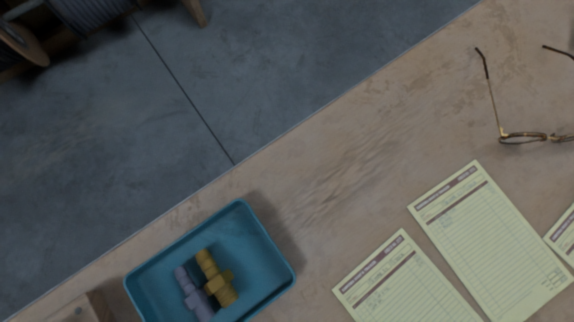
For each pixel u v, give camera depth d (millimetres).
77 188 1276
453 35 424
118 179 1286
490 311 330
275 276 338
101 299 326
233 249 346
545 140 353
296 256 347
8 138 1334
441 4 1521
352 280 338
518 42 421
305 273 342
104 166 1301
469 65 411
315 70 1423
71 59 1437
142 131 1343
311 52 1448
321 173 372
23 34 1172
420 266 342
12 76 1402
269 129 1346
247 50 1450
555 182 369
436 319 328
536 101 398
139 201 1262
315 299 335
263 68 1425
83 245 1216
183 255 344
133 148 1322
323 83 1405
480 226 354
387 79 406
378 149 380
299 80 1409
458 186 366
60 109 1370
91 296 315
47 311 332
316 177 371
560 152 379
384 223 356
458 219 356
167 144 1327
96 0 1095
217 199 364
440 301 333
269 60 1436
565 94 400
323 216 359
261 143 1329
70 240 1221
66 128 1346
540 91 401
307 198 364
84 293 310
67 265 1196
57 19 1410
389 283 337
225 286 314
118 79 1410
